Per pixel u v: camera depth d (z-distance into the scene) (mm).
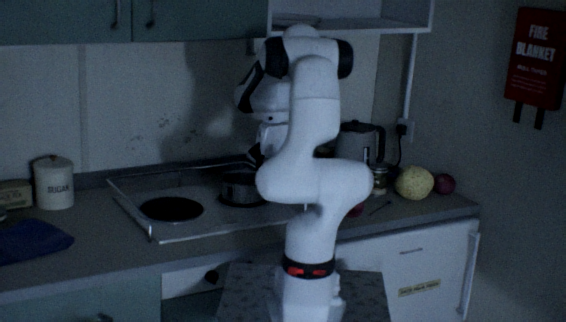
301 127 1597
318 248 1636
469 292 2392
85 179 2303
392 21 2562
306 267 1638
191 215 2099
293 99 1632
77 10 1847
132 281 1851
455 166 2454
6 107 2126
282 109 2101
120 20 1866
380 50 2715
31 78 2133
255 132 2574
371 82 2755
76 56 2177
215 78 2427
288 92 2079
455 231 2326
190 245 1958
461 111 2397
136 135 2356
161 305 1926
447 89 2440
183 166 2460
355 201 1620
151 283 1881
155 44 2286
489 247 2368
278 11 2439
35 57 2119
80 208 2166
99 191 2308
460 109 2400
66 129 2235
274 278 1855
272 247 2005
